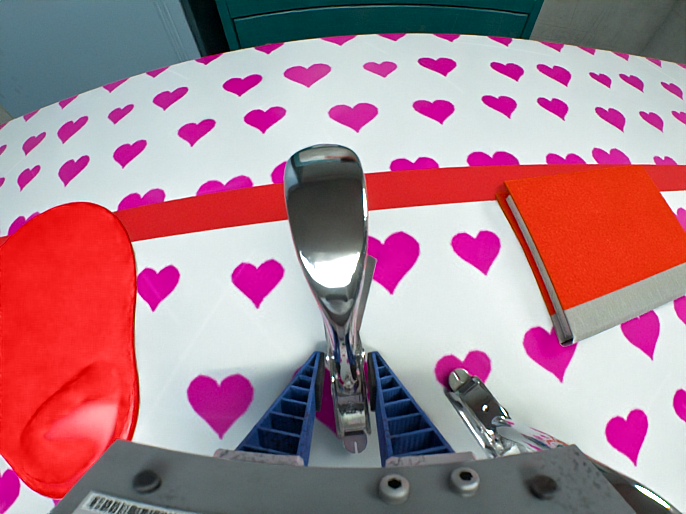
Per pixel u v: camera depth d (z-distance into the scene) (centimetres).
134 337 18.2
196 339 18.1
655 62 31.2
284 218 21.3
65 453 13.9
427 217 20.9
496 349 17.0
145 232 21.5
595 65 29.7
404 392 12.0
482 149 23.4
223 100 27.5
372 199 21.6
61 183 24.8
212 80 29.3
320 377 13.5
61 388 15.9
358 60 29.2
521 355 16.7
